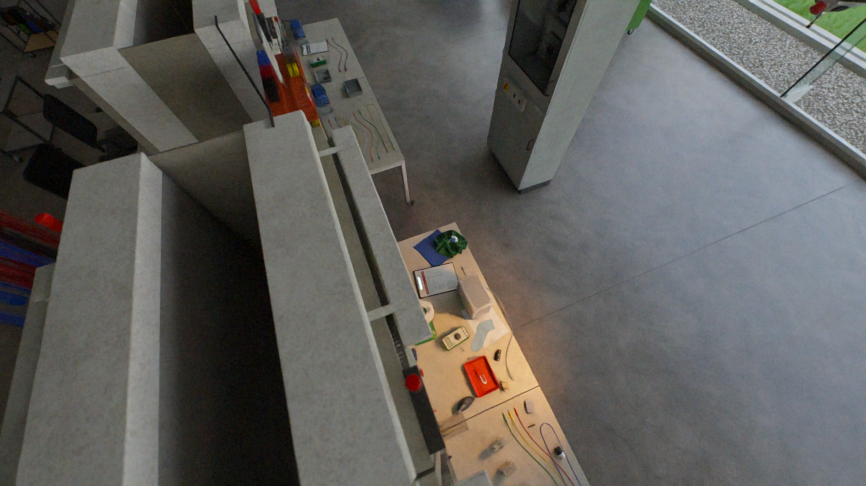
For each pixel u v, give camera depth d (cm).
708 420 254.2
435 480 77.4
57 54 164.3
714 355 277.6
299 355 82.2
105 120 429.8
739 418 254.6
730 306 298.3
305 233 99.6
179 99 179.5
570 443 247.9
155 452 79.8
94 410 76.6
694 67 470.6
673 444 246.7
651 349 280.7
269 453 129.0
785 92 411.1
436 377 202.5
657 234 336.1
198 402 100.4
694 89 446.9
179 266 115.1
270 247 97.4
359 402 76.8
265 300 178.7
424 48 500.5
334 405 76.6
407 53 494.6
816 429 250.3
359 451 72.1
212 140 122.6
